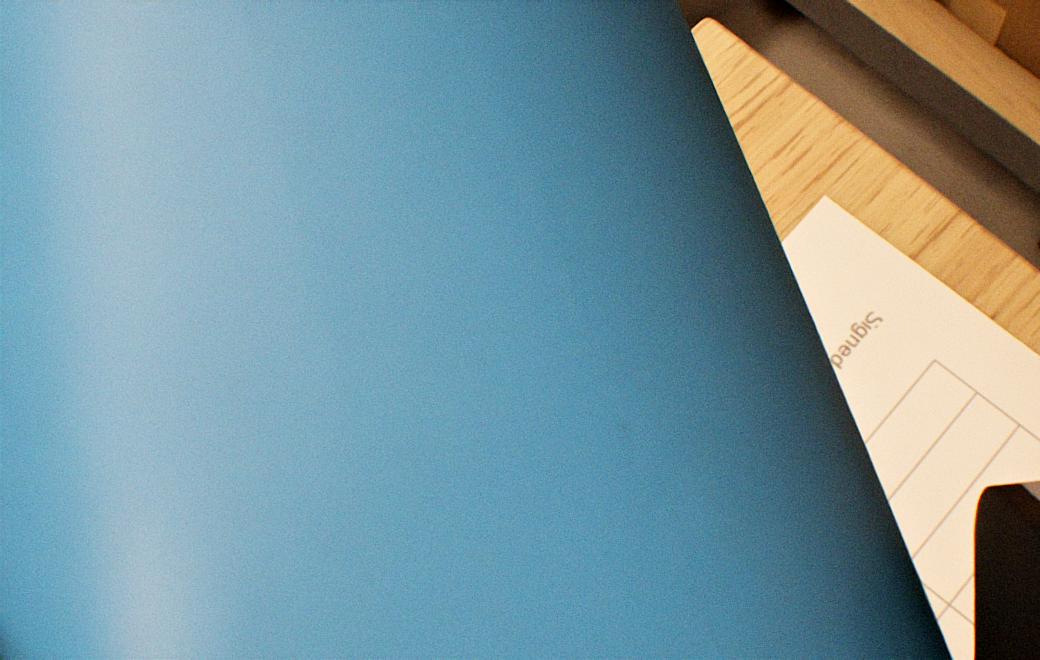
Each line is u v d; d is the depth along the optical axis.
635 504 0.087
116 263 0.093
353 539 0.087
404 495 0.088
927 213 0.416
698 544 0.087
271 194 0.092
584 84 0.097
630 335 0.091
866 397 0.395
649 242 0.094
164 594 0.088
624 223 0.094
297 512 0.088
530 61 0.096
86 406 0.092
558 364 0.089
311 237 0.091
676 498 0.088
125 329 0.092
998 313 0.404
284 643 0.087
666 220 0.095
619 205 0.094
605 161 0.095
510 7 0.097
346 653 0.086
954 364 0.398
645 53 0.101
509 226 0.092
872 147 0.424
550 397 0.089
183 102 0.094
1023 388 0.395
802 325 0.100
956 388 0.396
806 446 0.094
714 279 0.095
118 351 0.092
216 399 0.090
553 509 0.087
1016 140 1.329
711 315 0.094
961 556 0.379
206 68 0.095
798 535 0.090
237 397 0.090
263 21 0.095
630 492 0.088
